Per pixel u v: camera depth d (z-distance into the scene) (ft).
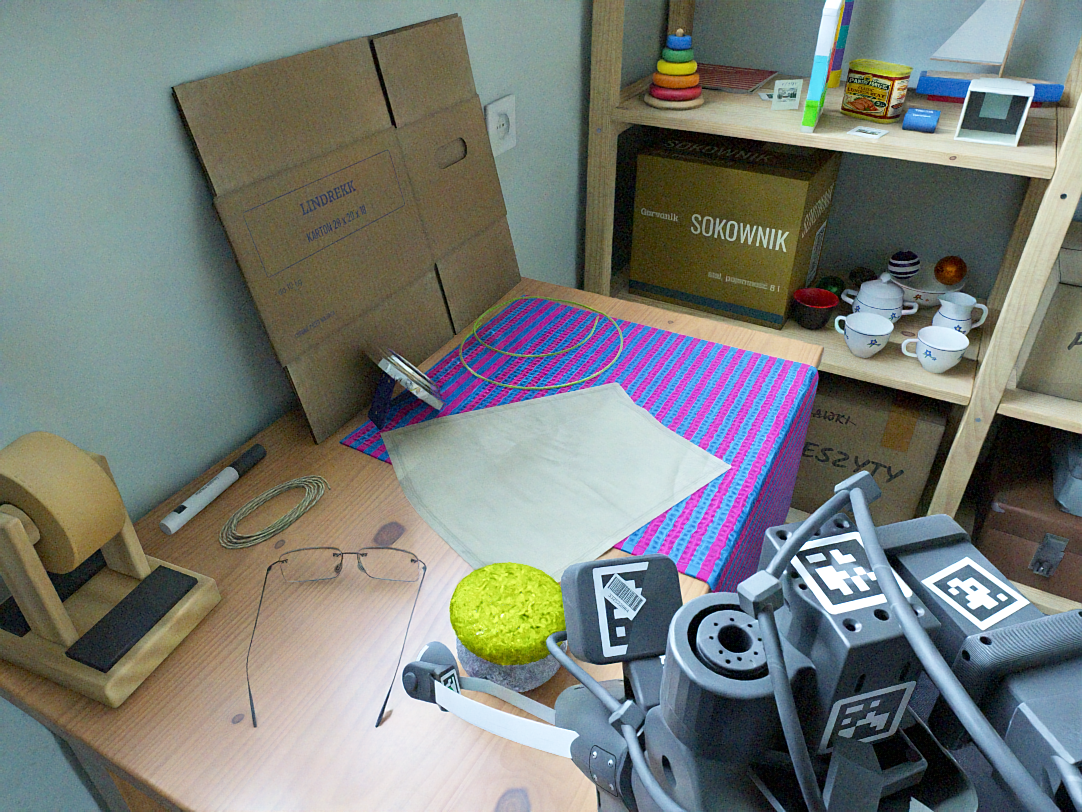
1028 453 5.255
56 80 2.056
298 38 2.724
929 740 0.936
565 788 1.822
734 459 2.798
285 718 1.976
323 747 1.910
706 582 2.332
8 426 2.189
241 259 2.555
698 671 0.828
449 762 1.876
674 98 4.573
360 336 3.031
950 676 0.610
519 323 3.635
